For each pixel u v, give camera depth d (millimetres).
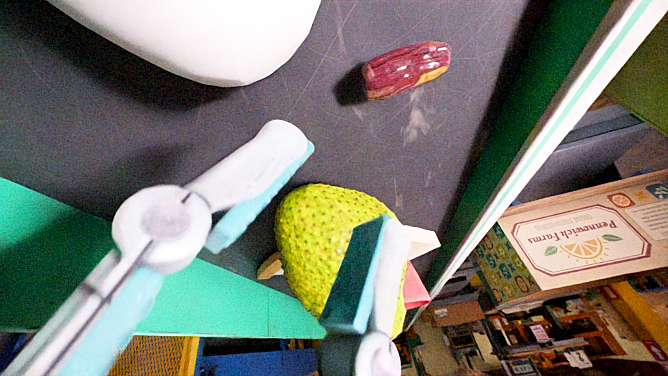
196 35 59
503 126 221
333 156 215
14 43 114
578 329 5202
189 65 68
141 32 59
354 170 236
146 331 264
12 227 186
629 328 2570
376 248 61
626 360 6771
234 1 56
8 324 171
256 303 500
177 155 186
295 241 195
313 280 193
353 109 176
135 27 58
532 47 169
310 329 776
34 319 184
